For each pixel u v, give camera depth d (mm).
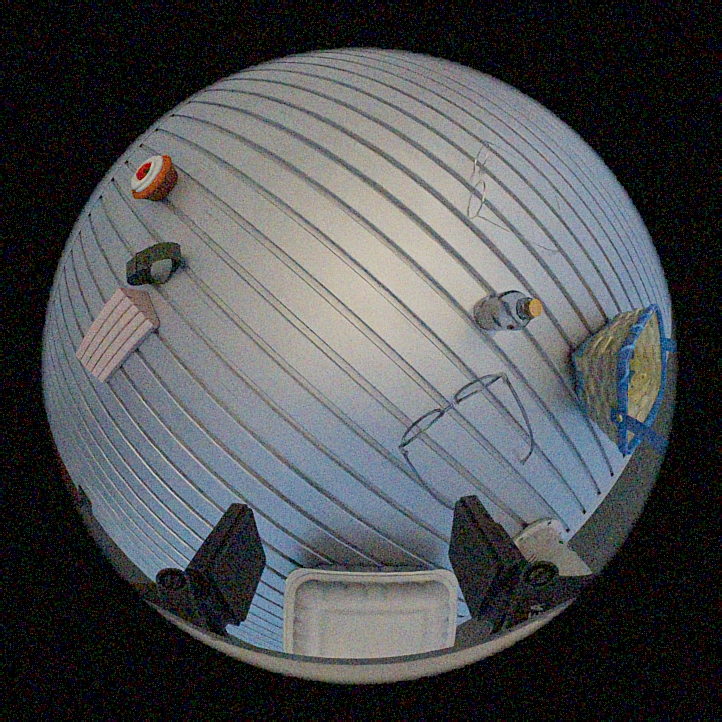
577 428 322
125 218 281
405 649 198
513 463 325
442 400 327
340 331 305
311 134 276
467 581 68
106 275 291
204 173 279
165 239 289
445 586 275
